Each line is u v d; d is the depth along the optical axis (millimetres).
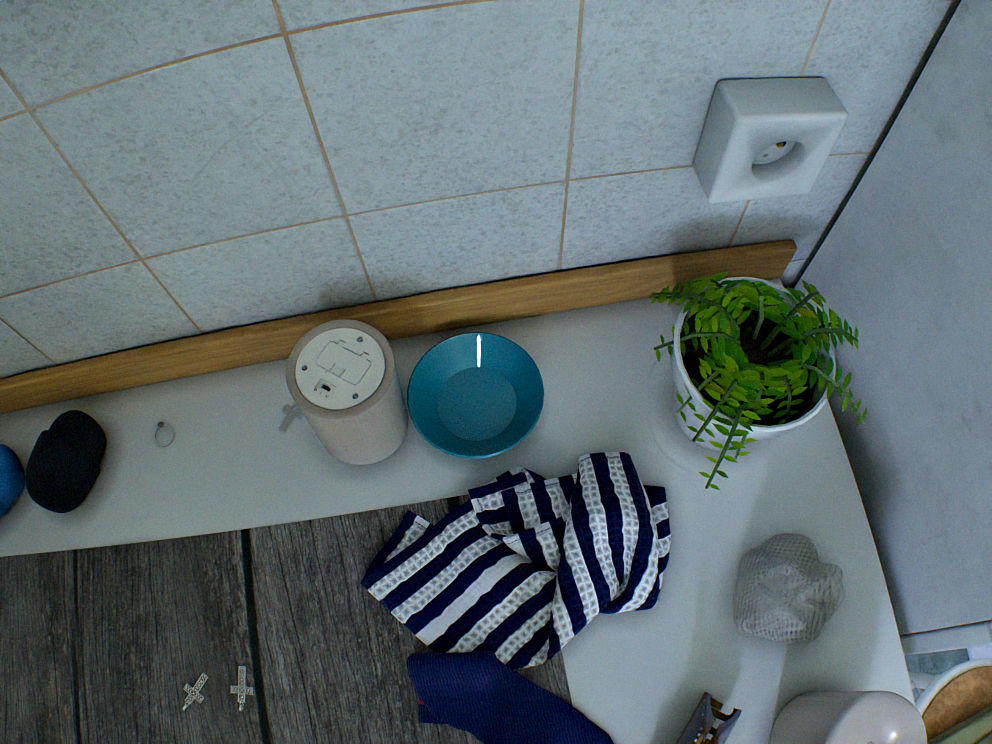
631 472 491
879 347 489
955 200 364
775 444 523
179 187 372
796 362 419
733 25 333
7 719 427
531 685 438
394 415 480
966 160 343
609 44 338
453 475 519
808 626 437
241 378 558
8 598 471
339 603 477
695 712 421
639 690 446
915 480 459
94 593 476
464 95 357
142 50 278
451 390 544
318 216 427
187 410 546
